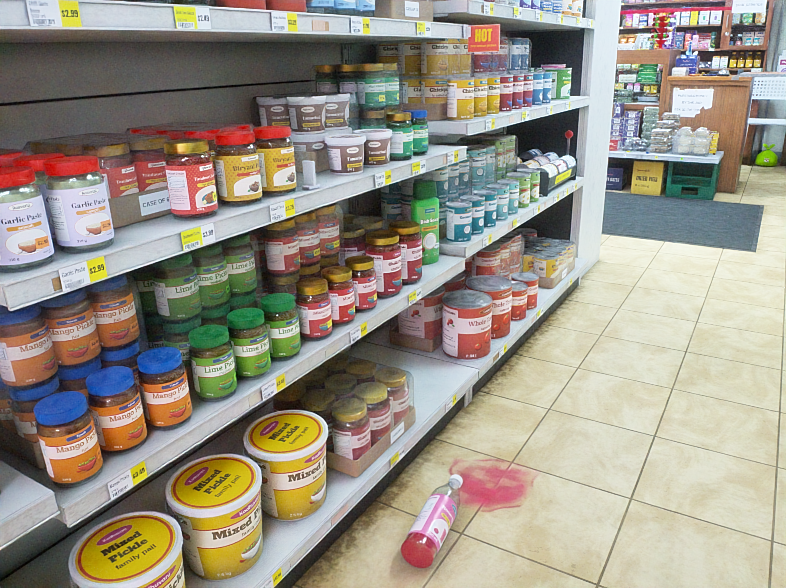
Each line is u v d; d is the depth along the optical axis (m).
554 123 2.726
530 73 2.000
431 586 1.252
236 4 0.928
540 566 1.293
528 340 2.335
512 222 2.038
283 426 1.281
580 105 2.492
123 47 1.166
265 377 1.119
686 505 1.452
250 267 1.162
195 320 1.073
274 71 1.522
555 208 2.847
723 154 4.636
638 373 2.068
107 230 0.803
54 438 0.800
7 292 0.691
